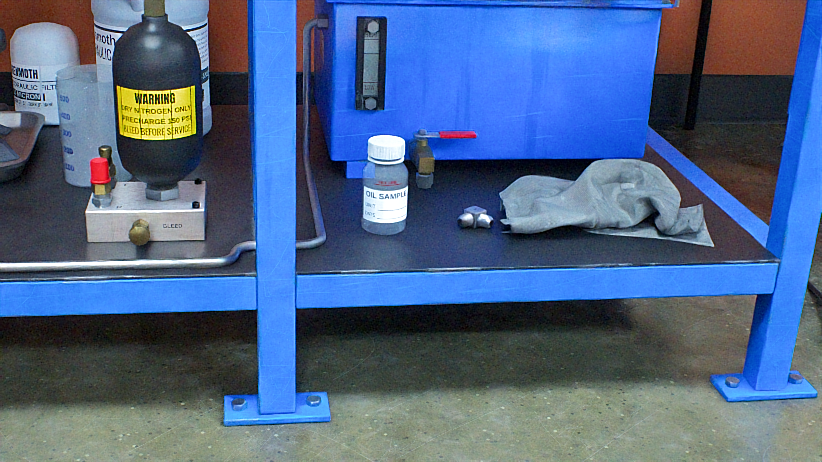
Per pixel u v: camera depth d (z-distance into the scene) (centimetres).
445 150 132.1
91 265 103.3
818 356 130.1
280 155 100.9
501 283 109.7
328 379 120.2
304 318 133.7
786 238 112.9
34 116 142.3
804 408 118.6
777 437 112.9
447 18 125.9
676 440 111.6
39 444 105.9
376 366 123.4
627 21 129.4
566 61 130.1
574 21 128.4
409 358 125.5
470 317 135.9
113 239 110.4
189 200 113.1
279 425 111.1
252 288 105.6
